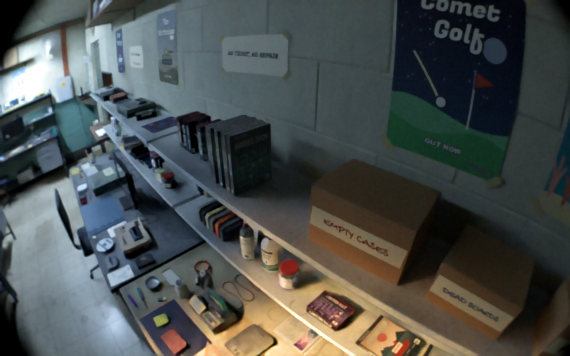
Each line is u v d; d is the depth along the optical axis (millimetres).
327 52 670
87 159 4239
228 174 747
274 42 773
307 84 755
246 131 714
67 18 2731
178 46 1172
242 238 989
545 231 426
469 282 392
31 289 1746
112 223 1613
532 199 435
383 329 772
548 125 370
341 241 563
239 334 1044
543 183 410
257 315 1154
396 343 723
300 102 797
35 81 2998
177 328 1046
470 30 414
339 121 730
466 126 503
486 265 410
